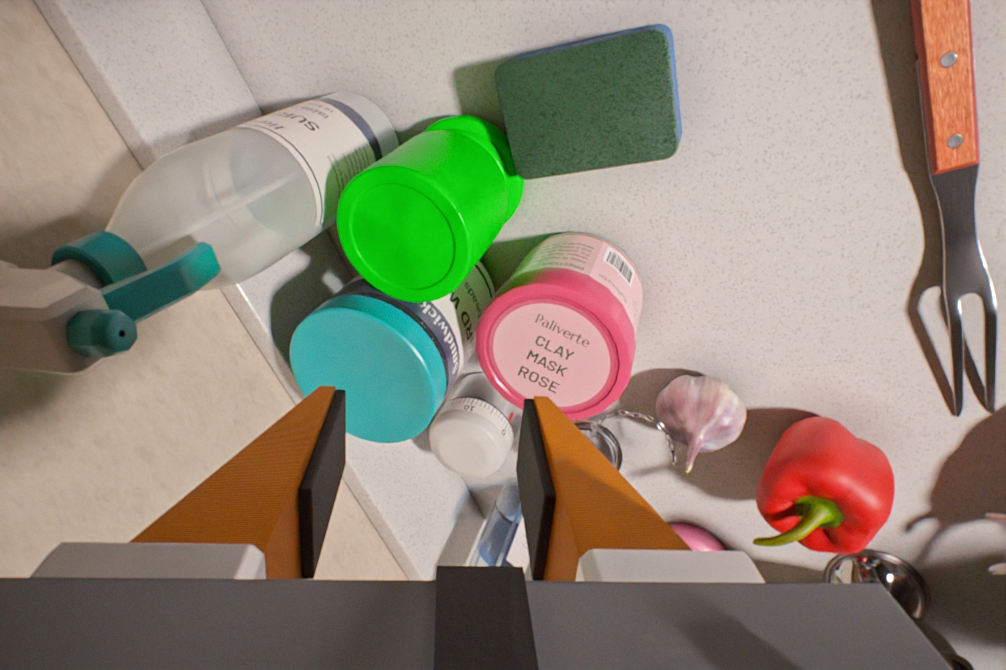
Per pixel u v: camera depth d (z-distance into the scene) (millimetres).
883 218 345
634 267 398
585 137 338
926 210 336
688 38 327
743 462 457
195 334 363
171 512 80
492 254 429
